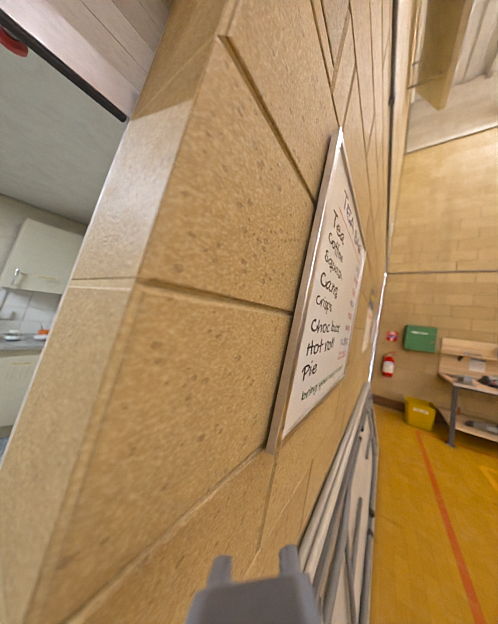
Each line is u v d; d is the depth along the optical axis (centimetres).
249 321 17.4
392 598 74.3
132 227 11.5
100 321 10.7
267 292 19.4
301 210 23.6
